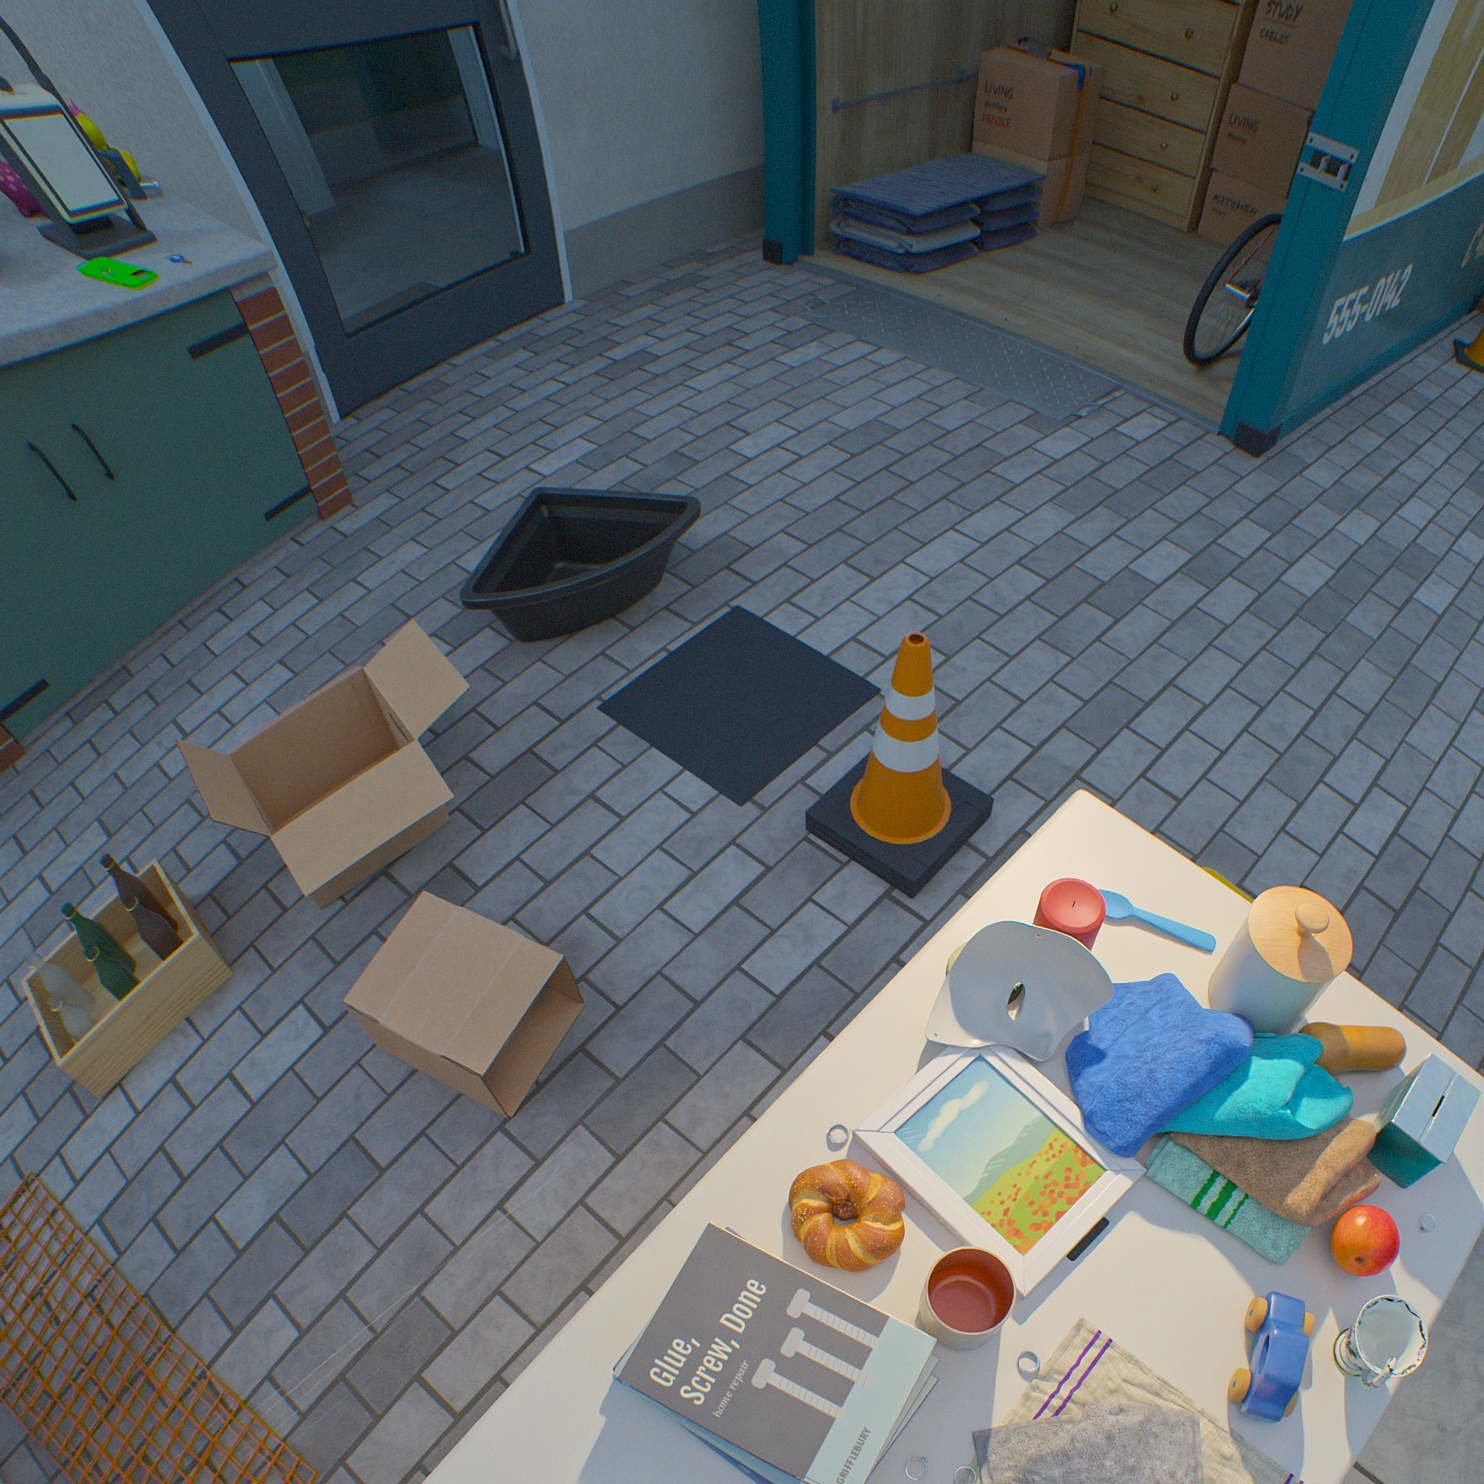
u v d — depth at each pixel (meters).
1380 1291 1.014
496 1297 1.669
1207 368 3.064
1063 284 3.290
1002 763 2.203
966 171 3.202
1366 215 2.195
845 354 2.932
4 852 1.958
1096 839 1.215
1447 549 2.768
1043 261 3.389
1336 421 3.045
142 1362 1.532
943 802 2.053
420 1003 1.679
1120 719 2.288
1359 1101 1.101
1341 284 2.407
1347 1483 1.641
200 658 2.235
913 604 2.399
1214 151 3.372
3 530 1.747
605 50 2.458
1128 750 2.250
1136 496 2.678
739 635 2.312
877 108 2.974
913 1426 0.932
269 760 1.877
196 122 1.934
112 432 1.800
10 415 1.650
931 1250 1.000
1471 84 2.181
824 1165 0.999
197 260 1.745
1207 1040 0.994
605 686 2.226
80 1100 1.730
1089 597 2.463
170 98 1.892
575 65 2.425
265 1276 1.639
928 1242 1.003
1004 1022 1.072
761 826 2.088
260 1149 1.730
